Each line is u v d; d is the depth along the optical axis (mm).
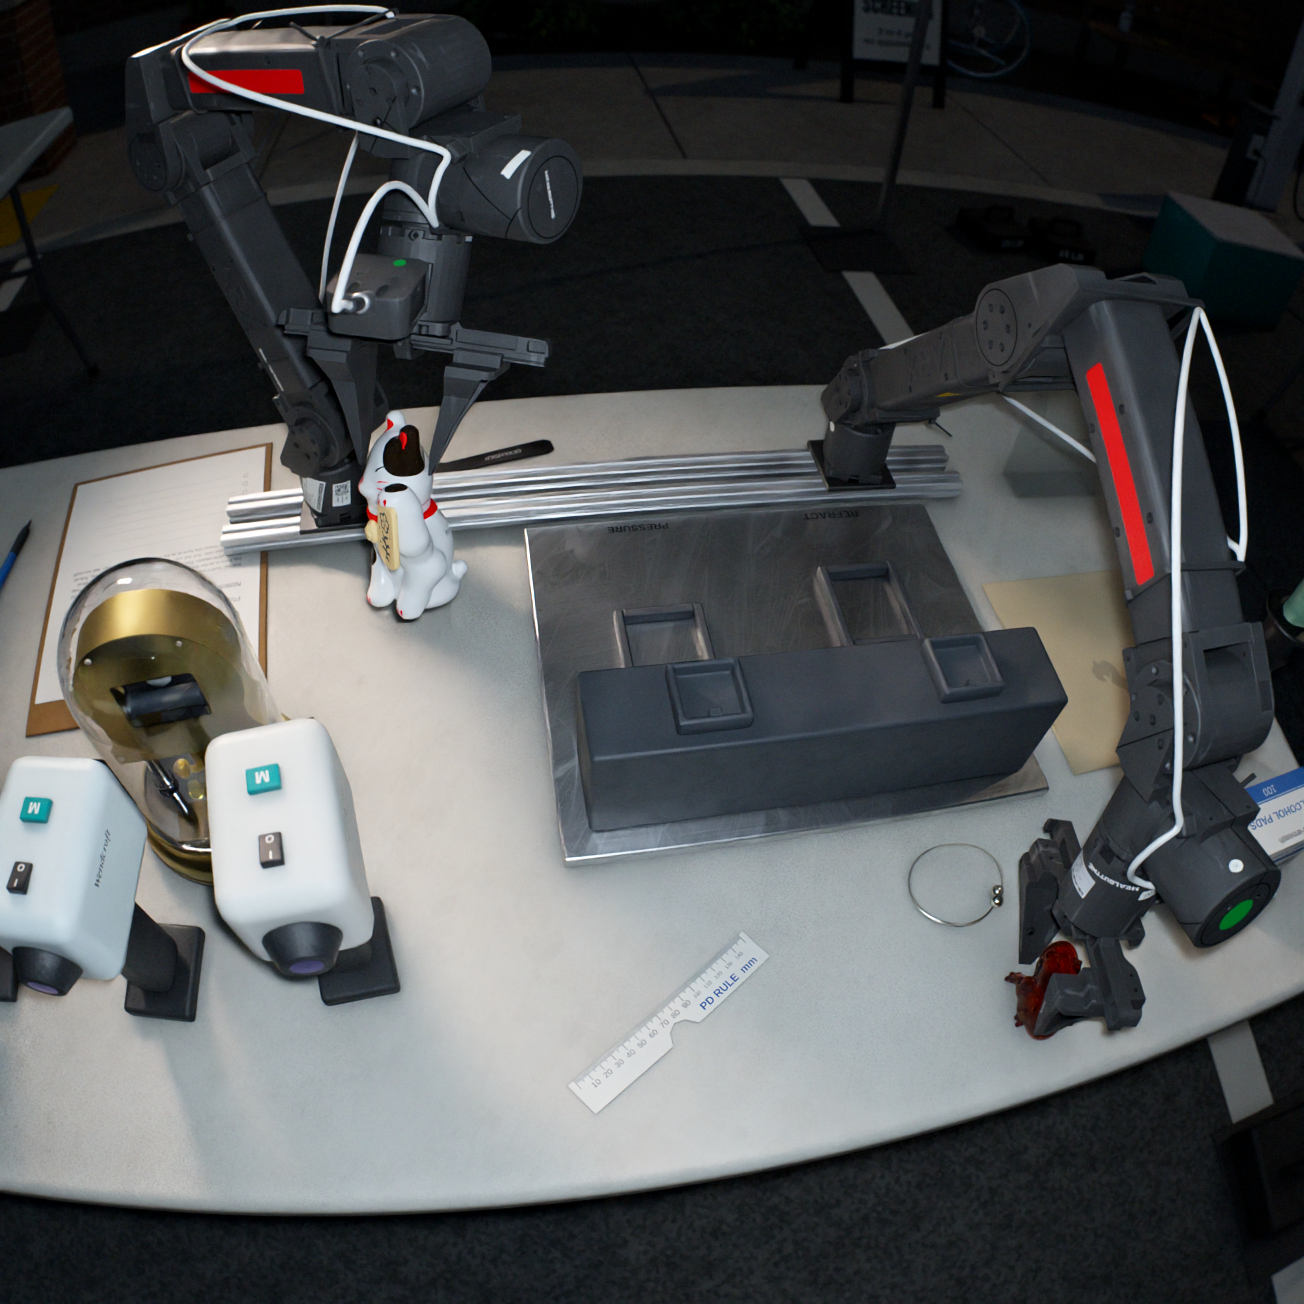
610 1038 573
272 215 621
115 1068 519
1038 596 829
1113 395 448
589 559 808
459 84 448
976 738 641
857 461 844
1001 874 635
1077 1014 486
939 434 970
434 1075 548
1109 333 442
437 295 515
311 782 446
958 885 652
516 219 461
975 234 2821
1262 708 425
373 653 749
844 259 2646
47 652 720
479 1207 505
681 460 878
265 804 435
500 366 545
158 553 798
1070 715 748
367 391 570
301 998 570
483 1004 581
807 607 790
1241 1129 1159
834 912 636
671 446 924
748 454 888
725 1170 524
